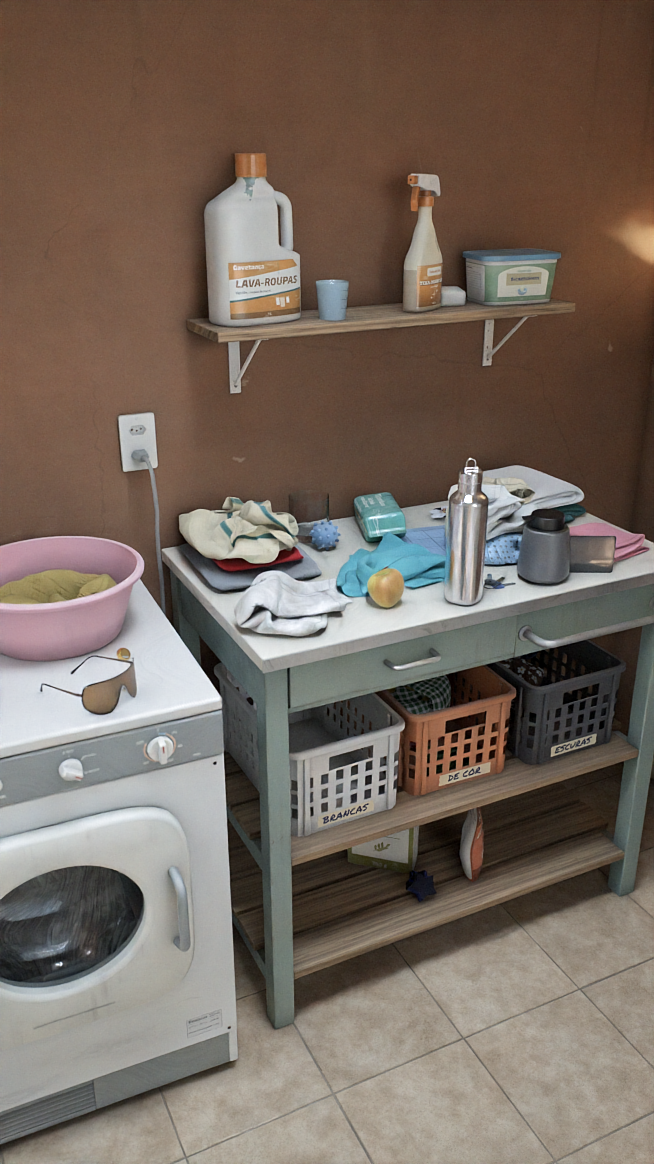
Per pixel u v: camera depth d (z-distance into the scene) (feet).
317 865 7.706
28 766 5.104
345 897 7.377
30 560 6.429
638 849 7.894
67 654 5.811
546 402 8.234
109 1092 6.179
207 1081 6.456
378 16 6.514
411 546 6.841
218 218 6.087
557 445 8.448
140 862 5.462
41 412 6.470
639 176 7.840
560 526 6.408
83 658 5.851
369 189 6.905
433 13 6.665
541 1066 6.552
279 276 6.357
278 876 6.332
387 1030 6.817
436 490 8.065
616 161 7.699
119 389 6.639
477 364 7.805
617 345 8.345
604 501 8.913
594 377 8.360
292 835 6.552
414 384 7.620
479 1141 6.064
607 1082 6.442
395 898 7.403
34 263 6.132
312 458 7.462
